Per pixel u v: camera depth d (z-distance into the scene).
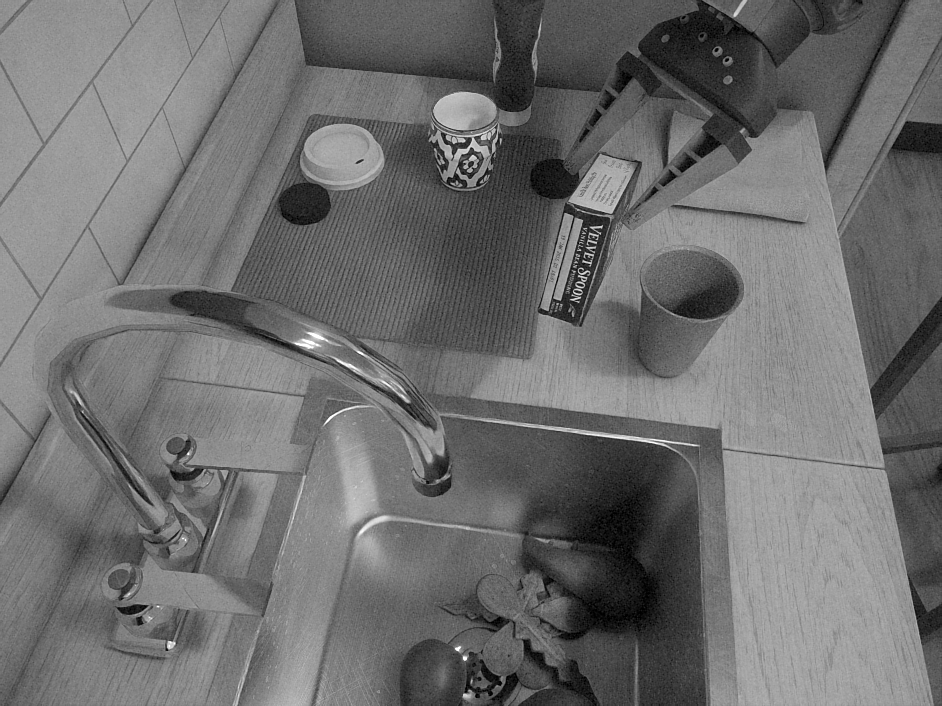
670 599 0.662
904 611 0.571
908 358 1.209
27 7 0.496
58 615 0.565
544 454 0.694
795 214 0.807
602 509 0.755
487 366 0.702
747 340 0.723
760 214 0.815
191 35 0.716
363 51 0.984
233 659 0.545
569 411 0.672
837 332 0.729
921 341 1.175
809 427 0.666
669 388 0.689
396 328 0.722
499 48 0.830
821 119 0.968
